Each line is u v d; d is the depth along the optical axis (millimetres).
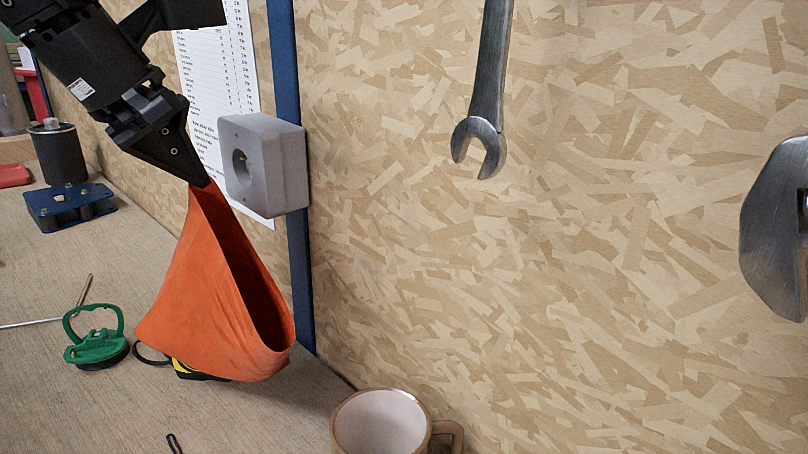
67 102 1212
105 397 555
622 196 288
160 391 564
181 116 401
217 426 523
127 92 375
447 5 338
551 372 364
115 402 549
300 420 532
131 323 671
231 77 585
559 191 317
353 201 482
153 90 391
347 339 567
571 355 347
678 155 261
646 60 259
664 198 272
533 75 307
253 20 518
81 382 575
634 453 333
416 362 482
